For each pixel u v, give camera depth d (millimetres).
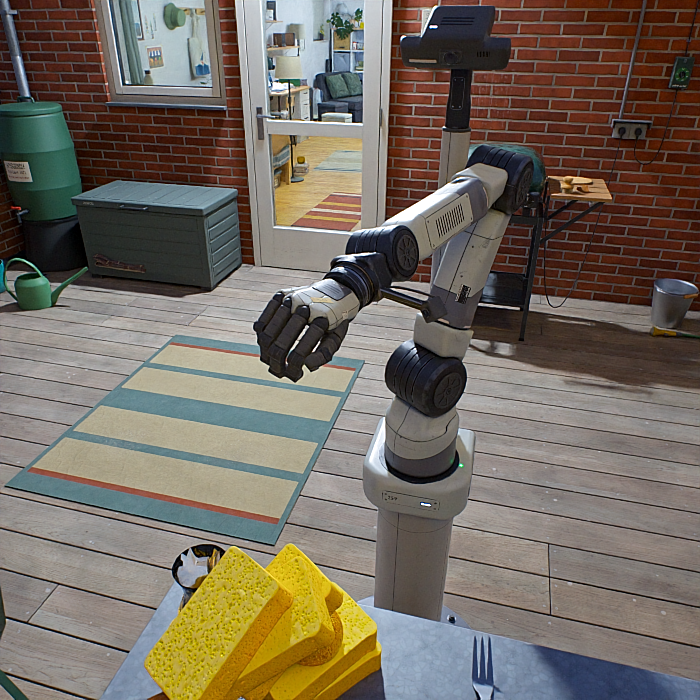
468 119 1062
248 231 4200
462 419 2648
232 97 3778
